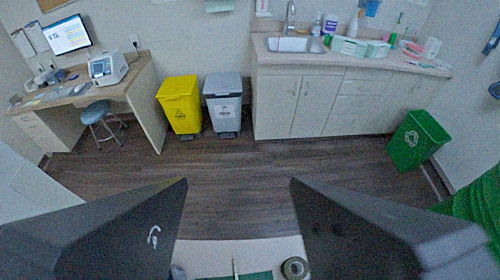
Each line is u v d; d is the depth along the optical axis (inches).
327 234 2.39
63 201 7.62
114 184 57.53
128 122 79.57
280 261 14.61
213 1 45.27
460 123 38.83
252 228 47.46
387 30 51.00
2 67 41.02
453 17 34.23
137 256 1.98
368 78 44.31
